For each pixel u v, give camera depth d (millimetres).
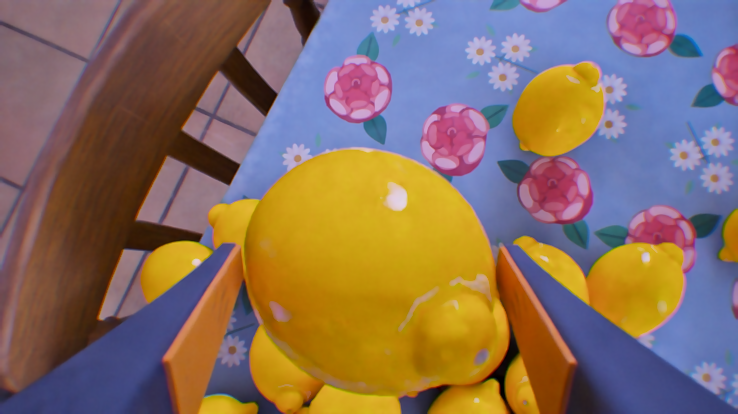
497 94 449
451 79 453
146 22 397
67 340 437
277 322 120
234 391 434
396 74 456
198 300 103
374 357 111
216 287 110
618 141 437
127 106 417
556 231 432
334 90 458
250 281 130
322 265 111
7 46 1319
